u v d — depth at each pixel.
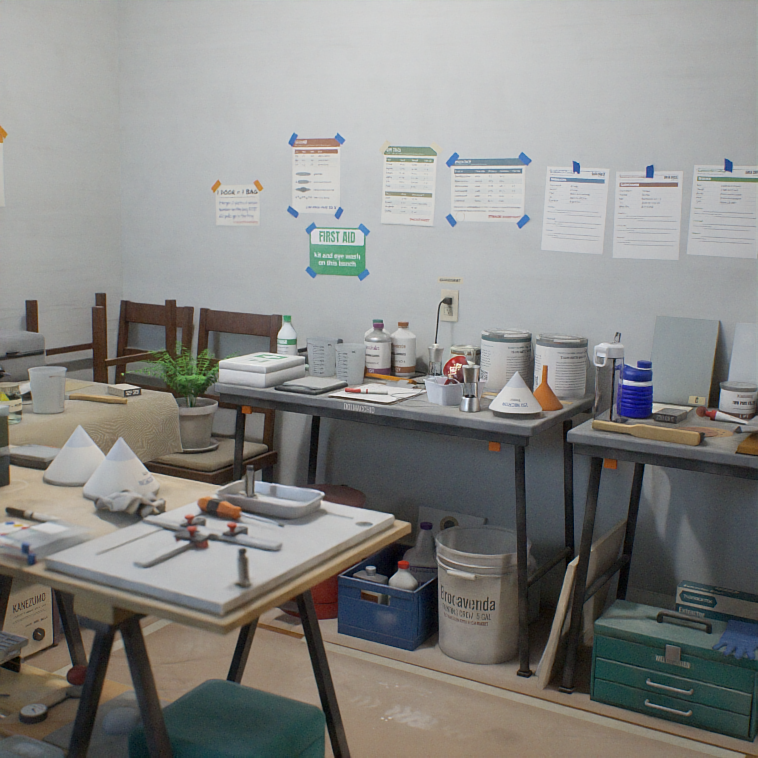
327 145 3.973
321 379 3.572
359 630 3.474
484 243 3.714
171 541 1.922
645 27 3.339
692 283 3.378
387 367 3.718
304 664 3.280
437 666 3.288
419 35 3.726
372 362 3.703
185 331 4.305
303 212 4.067
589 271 3.540
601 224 3.496
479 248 3.726
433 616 3.501
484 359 3.530
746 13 3.187
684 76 3.301
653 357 3.423
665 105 3.342
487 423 3.084
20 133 4.016
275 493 2.181
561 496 3.703
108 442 3.301
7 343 3.646
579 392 3.425
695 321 3.376
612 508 3.616
